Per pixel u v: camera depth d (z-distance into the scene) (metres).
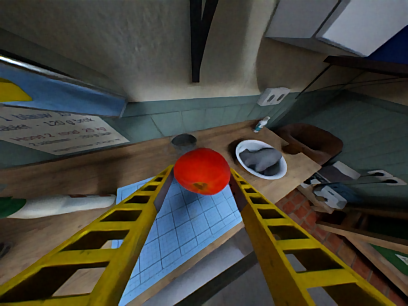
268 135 0.597
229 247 0.625
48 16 0.117
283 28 0.190
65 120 0.208
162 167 0.366
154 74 0.209
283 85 0.428
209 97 0.321
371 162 0.814
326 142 0.727
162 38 0.170
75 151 0.283
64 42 0.136
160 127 0.341
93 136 0.265
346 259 0.816
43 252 0.201
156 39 0.168
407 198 0.729
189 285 0.510
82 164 0.324
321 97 0.747
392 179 0.739
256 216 0.051
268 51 0.267
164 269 0.203
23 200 0.140
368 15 0.155
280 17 0.189
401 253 0.611
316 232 0.923
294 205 1.071
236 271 0.259
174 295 0.485
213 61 0.233
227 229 0.260
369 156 0.812
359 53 0.238
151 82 0.220
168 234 0.240
